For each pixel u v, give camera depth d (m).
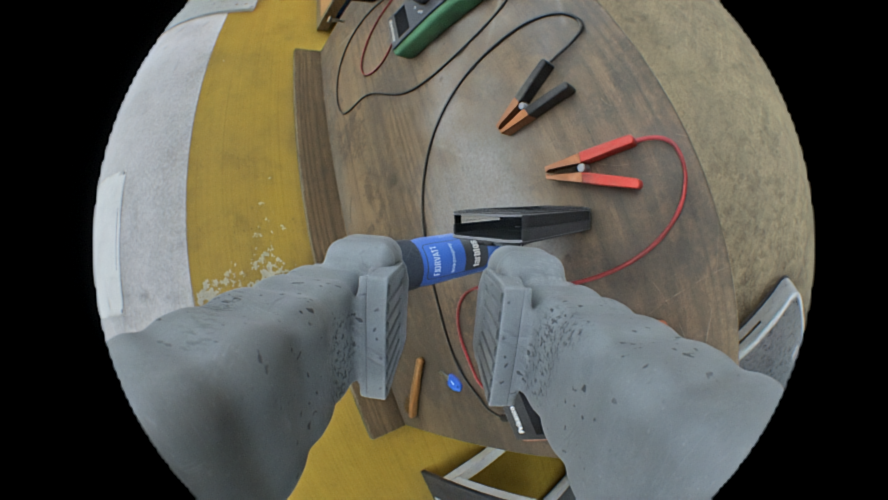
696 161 0.180
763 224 0.593
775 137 0.468
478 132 0.338
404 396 0.539
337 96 0.598
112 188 0.258
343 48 0.576
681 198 0.192
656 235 0.215
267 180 0.551
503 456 0.720
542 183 0.290
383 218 0.503
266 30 0.605
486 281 0.108
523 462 0.757
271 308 0.050
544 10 0.246
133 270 0.303
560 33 0.242
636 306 0.234
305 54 0.649
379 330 0.081
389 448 0.545
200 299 0.403
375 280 0.080
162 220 0.374
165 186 0.386
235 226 0.485
